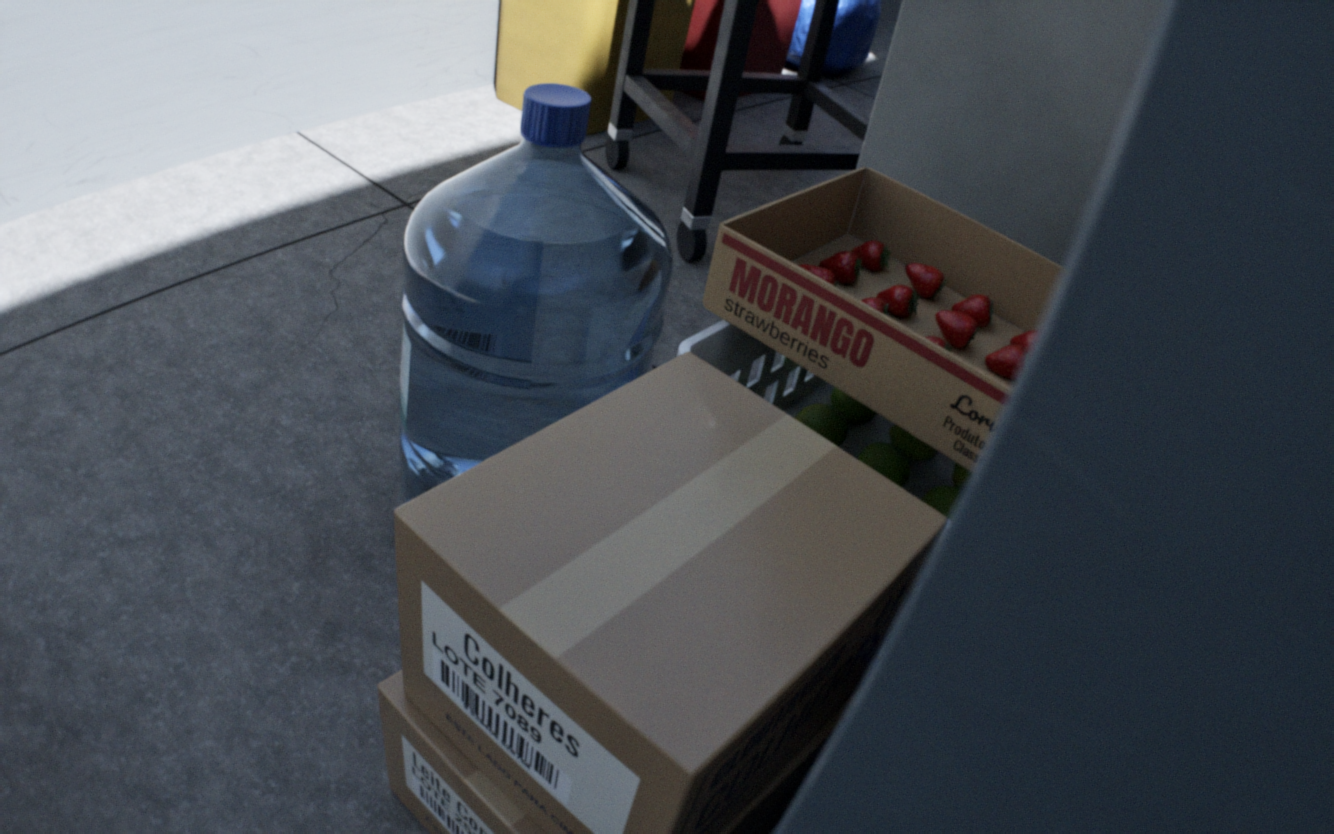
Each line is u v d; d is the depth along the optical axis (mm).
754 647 512
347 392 1188
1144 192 96
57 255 1318
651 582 539
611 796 506
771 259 770
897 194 953
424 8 1876
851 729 161
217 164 1637
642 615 518
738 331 849
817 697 594
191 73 1532
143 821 675
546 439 624
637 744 463
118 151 1491
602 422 647
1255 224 88
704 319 1470
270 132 1743
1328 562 94
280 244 1445
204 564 920
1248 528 100
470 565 525
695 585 543
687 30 2038
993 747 140
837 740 165
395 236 1520
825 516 608
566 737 512
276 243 1446
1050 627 125
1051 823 137
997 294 918
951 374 696
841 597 553
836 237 994
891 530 607
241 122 1677
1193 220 93
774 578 557
